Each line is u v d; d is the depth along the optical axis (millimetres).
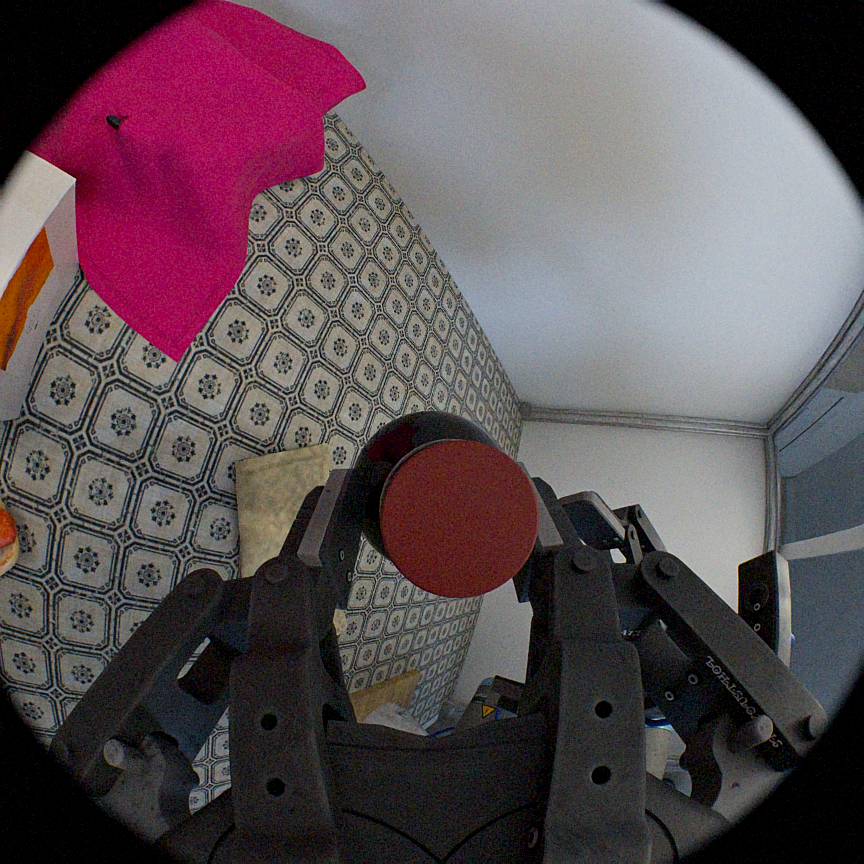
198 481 187
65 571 94
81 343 105
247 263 198
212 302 180
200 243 151
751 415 477
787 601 80
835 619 353
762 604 89
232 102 92
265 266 213
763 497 448
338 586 66
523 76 152
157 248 133
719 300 299
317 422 281
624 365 533
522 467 87
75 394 106
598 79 128
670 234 256
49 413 92
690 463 585
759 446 488
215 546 197
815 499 724
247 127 107
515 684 83
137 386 144
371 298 324
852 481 456
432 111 213
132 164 73
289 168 180
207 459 193
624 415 691
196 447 185
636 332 441
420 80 177
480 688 381
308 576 54
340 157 248
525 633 635
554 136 208
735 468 513
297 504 256
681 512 560
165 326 154
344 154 251
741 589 110
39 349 79
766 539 408
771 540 387
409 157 277
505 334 574
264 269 212
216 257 168
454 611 579
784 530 924
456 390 506
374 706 344
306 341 260
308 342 262
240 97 93
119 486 135
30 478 80
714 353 392
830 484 615
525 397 791
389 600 392
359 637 342
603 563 52
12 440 69
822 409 489
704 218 210
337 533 70
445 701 605
